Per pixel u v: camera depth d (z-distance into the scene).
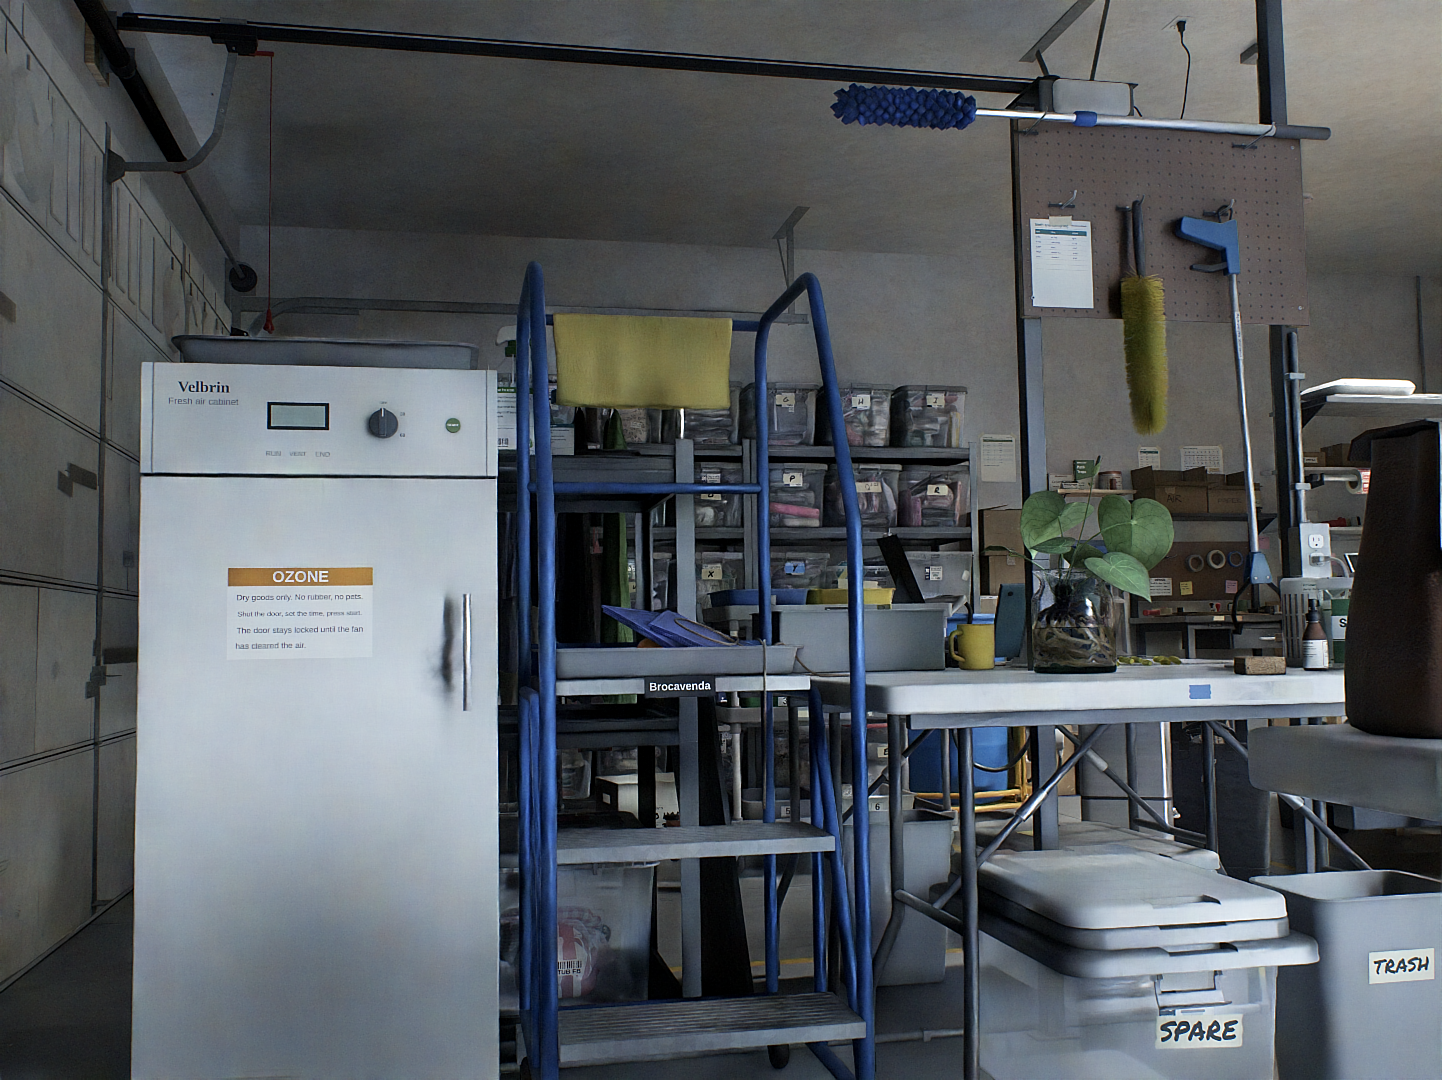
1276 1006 2.273
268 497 1.914
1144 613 7.745
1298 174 2.905
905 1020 2.824
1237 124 2.798
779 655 2.280
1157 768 3.798
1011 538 7.175
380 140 5.919
